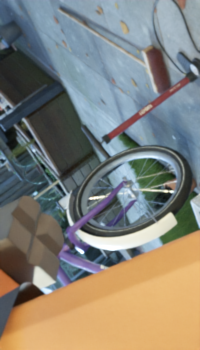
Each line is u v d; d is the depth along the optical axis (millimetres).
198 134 2794
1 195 9641
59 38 4001
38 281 111
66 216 7498
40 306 62
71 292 60
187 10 2043
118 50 3028
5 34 4971
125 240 1630
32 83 5412
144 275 54
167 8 2176
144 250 7637
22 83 5471
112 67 3333
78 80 4348
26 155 9470
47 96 5029
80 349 51
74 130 5506
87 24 3207
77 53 3834
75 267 8843
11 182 9598
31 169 8878
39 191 9966
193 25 2079
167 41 2382
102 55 3351
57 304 60
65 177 5846
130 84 3241
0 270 108
